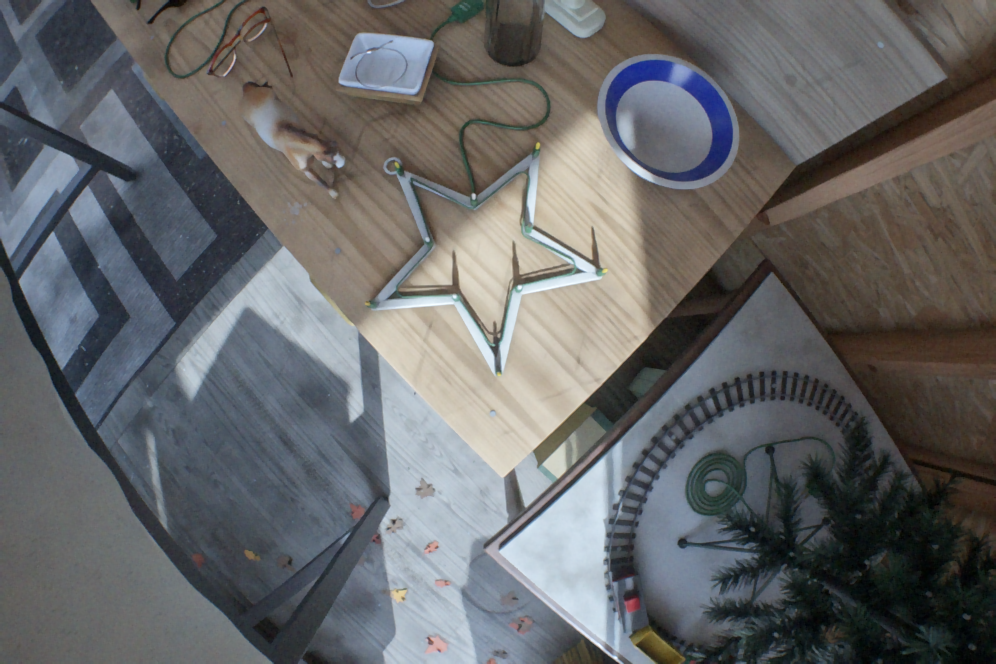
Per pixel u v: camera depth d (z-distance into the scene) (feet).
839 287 2.765
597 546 2.409
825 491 1.727
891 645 1.093
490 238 1.945
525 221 1.921
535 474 4.462
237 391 4.537
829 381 2.443
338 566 2.858
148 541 1.625
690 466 2.428
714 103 1.773
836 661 1.095
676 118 1.894
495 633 4.360
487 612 4.377
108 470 1.656
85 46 4.832
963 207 1.485
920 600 1.052
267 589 4.407
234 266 4.613
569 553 2.409
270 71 2.006
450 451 4.484
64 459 1.483
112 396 4.533
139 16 2.052
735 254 3.709
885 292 2.362
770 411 2.439
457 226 1.949
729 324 2.471
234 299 4.593
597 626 2.377
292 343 4.560
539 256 1.938
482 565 4.411
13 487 1.151
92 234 4.652
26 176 4.724
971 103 1.029
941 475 2.553
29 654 0.811
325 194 1.964
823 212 2.427
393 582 4.407
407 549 4.428
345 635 4.370
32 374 1.588
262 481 4.481
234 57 1.985
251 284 4.599
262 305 4.585
